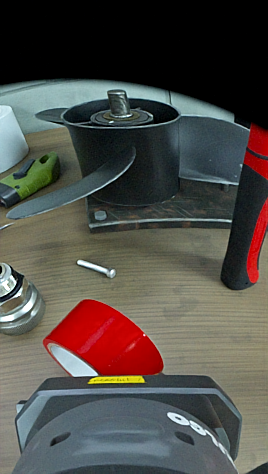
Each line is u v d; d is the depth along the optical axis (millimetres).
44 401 178
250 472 56
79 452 87
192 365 283
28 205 243
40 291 325
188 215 293
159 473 75
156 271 305
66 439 97
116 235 322
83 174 280
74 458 85
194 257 300
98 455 83
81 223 334
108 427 92
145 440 88
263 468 54
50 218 345
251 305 280
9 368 316
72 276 321
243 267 247
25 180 333
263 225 192
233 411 164
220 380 276
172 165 239
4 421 308
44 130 405
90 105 211
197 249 301
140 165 232
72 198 208
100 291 312
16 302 282
